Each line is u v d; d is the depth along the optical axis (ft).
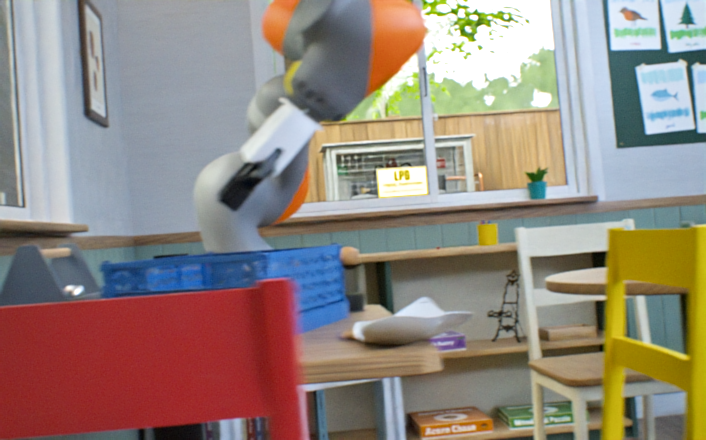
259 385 1.998
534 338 8.910
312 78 4.091
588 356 8.828
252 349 2.000
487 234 11.458
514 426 11.154
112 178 10.750
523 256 9.044
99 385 1.953
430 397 11.947
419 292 12.012
